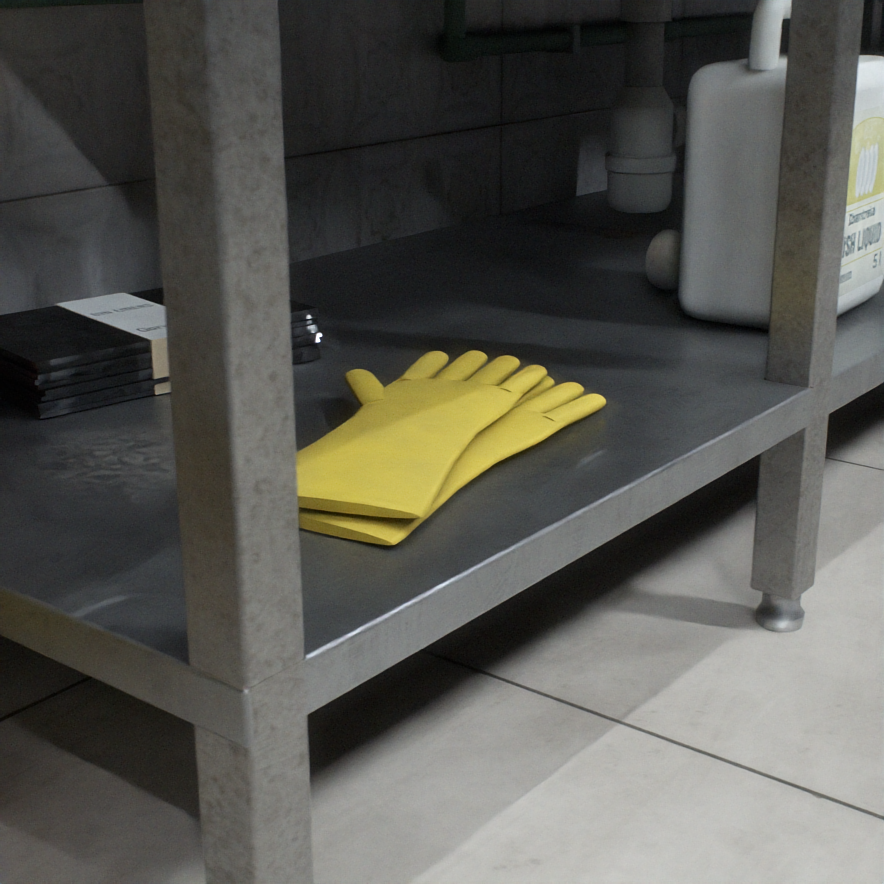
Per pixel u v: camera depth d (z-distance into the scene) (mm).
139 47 1316
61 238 1289
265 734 630
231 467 583
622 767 926
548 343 1161
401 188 1649
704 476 926
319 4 1487
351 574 729
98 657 678
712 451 928
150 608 692
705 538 1289
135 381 1016
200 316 571
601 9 1901
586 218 1713
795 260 1018
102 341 1014
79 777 919
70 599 703
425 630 712
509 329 1206
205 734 642
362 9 1540
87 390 992
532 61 1802
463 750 948
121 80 1307
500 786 906
